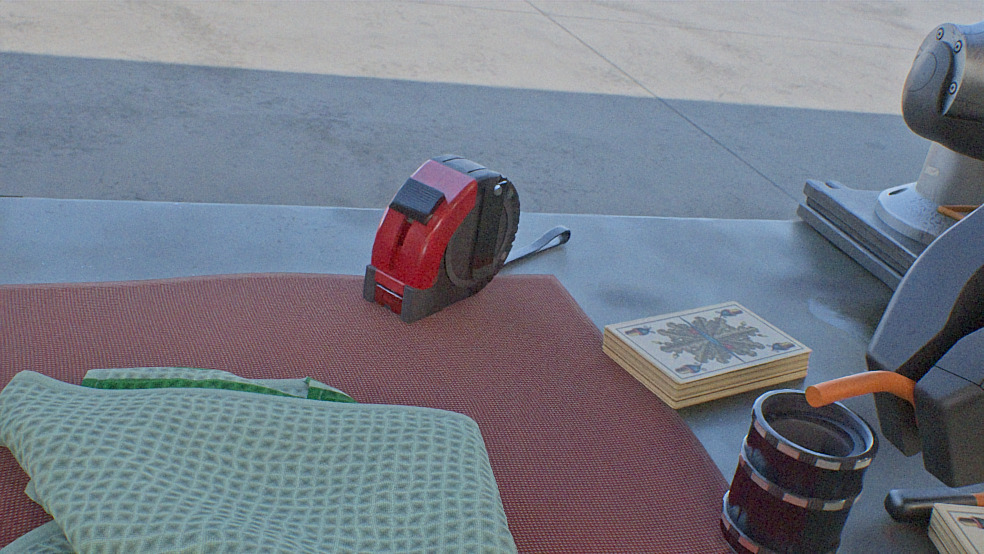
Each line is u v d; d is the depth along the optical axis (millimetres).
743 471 396
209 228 604
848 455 395
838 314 629
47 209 594
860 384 359
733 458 468
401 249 533
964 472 396
